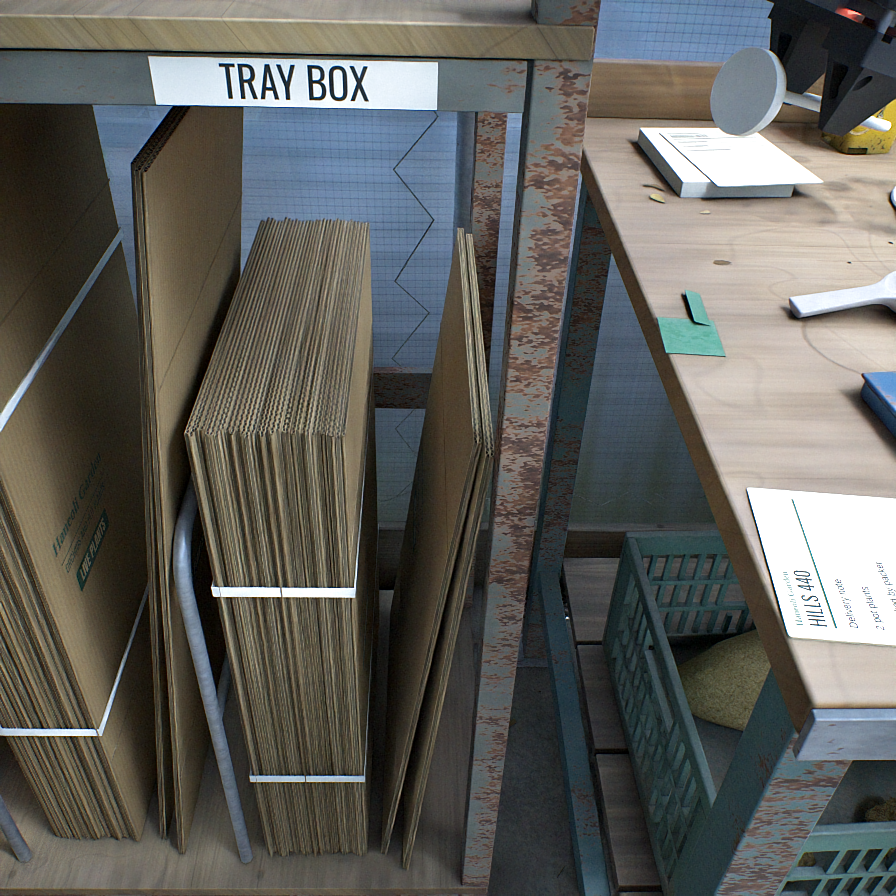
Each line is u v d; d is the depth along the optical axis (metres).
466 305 0.879
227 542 0.764
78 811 1.076
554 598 1.321
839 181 0.850
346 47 0.475
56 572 0.848
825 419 0.533
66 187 0.861
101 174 0.957
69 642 0.881
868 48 0.412
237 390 0.737
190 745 1.048
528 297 0.575
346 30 0.469
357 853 1.109
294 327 0.819
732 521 0.467
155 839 1.120
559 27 0.471
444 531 0.823
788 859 0.516
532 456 0.659
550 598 1.321
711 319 0.627
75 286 0.887
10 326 0.745
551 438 1.221
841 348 0.600
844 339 0.610
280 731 0.950
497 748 0.899
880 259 0.714
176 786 1.008
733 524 0.465
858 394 0.556
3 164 0.727
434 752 1.232
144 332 0.655
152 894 1.080
